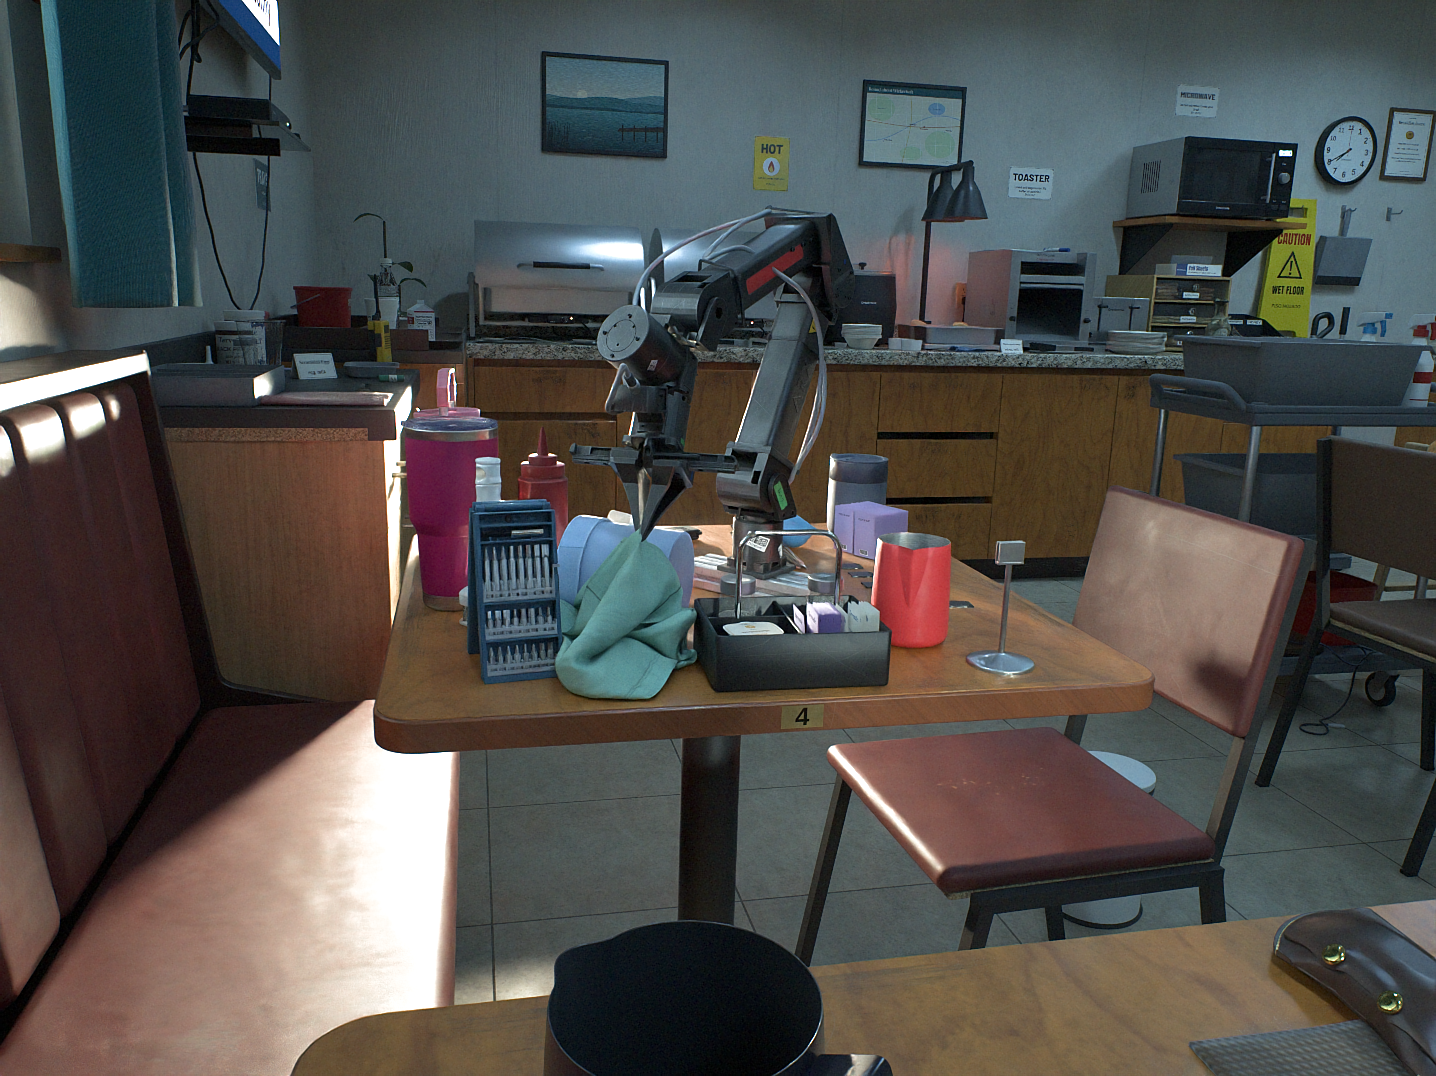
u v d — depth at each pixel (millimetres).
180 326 2215
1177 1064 541
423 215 4269
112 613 1402
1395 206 5173
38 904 1087
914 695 1034
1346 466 2372
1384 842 2364
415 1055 531
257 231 3039
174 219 1597
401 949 1116
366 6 4065
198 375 1853
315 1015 1012
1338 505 2416
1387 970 565
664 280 4031
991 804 1468
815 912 1724
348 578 1815
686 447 4006
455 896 1267
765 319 4649
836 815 1694
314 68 4074
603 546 1144
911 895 2099
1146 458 4423
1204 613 1447
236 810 1395
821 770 2636
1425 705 2701
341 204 4197
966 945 1302
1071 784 1536
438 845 1328
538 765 2616
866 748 1637
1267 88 4902
